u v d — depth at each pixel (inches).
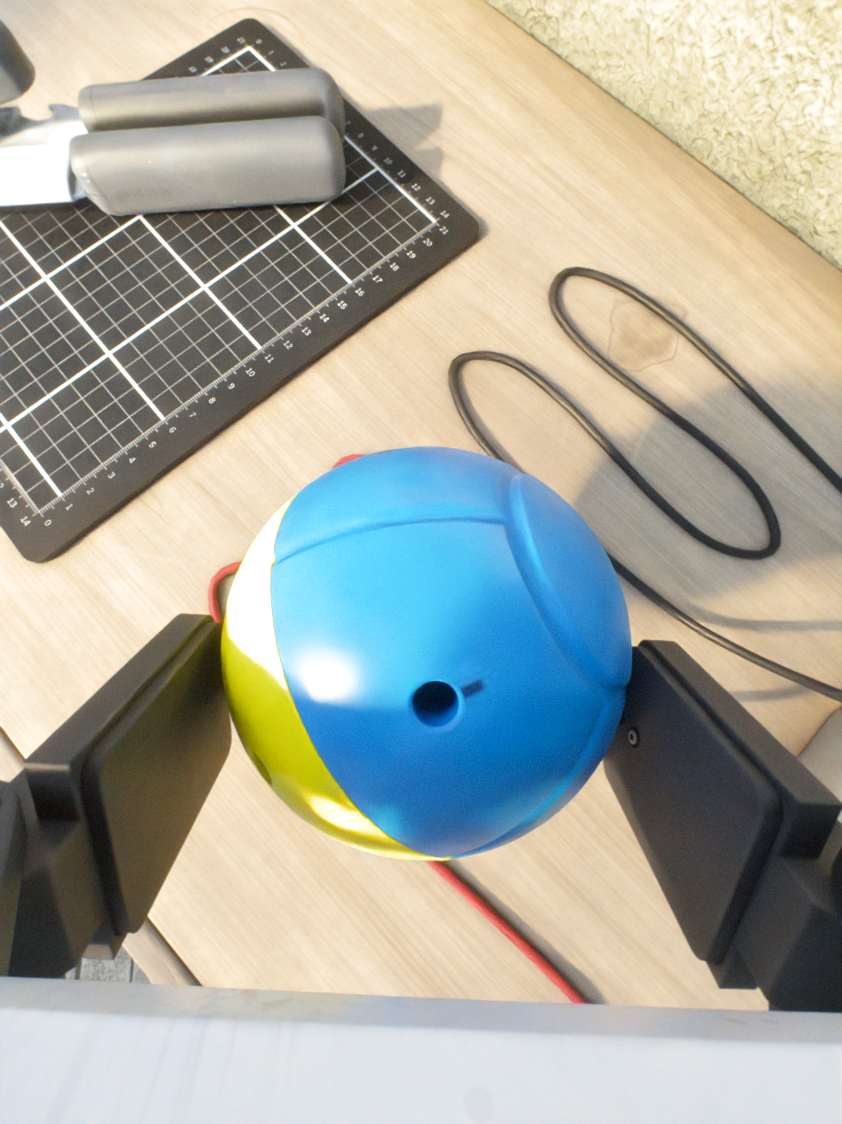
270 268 8.38
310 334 8.13
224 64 9.30
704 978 6.44
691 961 6.48
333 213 8.63
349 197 8.70
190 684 3.00
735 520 7.75
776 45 7.52
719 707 2.69
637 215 8.91
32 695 7.05
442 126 9.27
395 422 8.00
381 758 2.40
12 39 6.97
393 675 2.35
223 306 8.21
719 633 7.38
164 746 2.70
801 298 8.61
